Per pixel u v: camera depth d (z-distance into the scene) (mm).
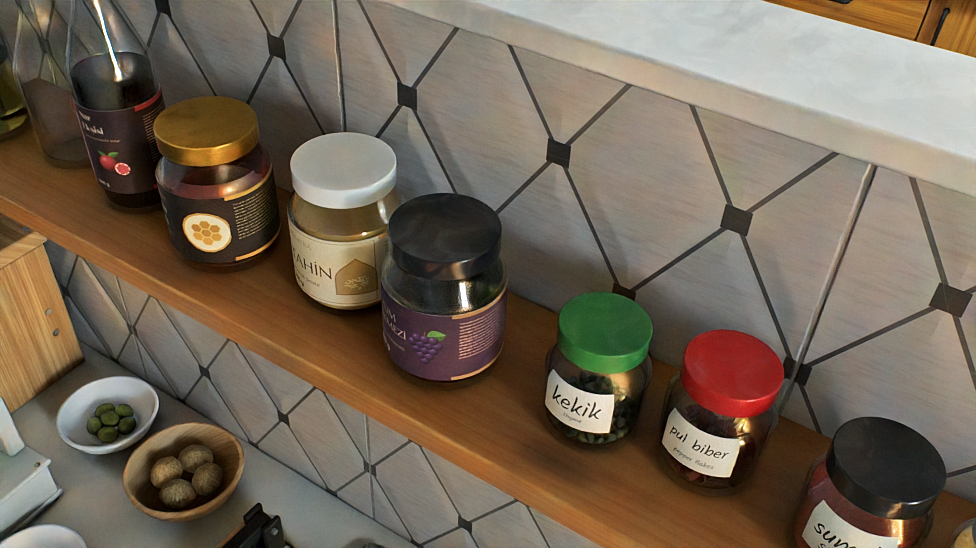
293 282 659
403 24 582
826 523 465
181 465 997
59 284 1115
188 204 619
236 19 668
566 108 547
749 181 505
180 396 1098
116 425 1048
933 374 507
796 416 579
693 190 528
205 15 685
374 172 582
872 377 531
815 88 473
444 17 553
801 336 542
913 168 444
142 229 699
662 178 536
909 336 502
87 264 1039
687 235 548
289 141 712
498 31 536
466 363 568
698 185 525
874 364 525
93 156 681
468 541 901
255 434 1040
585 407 522
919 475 450
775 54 500
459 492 860
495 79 565
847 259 498
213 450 1026
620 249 584
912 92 473
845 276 504
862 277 498
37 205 716
